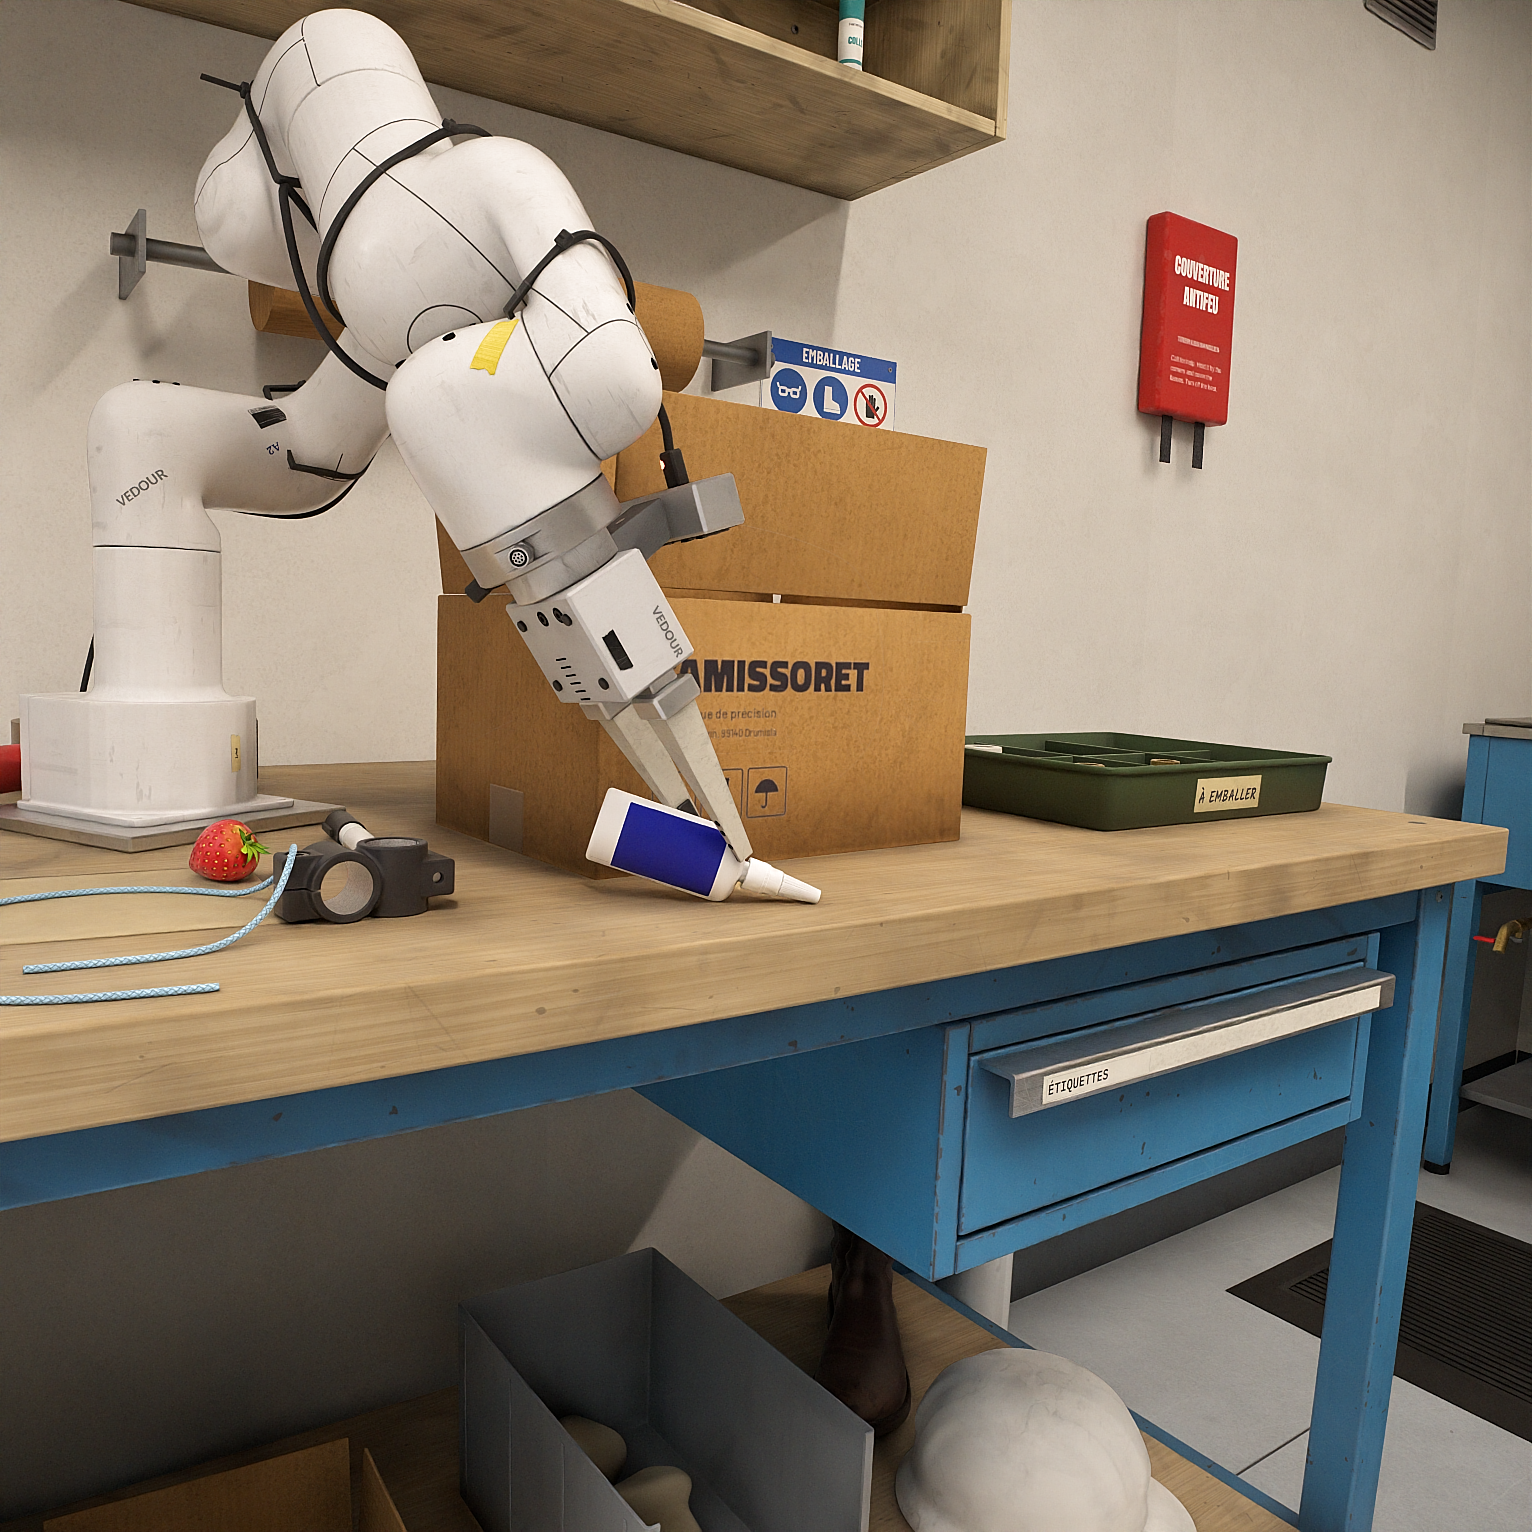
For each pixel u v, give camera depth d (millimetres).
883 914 637
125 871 670
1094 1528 1062
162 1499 851
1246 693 2080
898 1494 1163
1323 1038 963
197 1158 483
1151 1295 1933
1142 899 753
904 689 828
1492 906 2724
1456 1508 1440
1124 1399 1658
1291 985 920
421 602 1248
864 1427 970
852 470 769
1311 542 2144
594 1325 1212
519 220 542
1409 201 2218
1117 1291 1943
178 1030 441
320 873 564
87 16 1017
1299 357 2066
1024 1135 767
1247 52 1903
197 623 800
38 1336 1113
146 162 1058
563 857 722
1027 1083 717
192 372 1101
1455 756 2540
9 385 1019
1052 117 1675
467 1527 1105
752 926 601
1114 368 1801
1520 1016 2880
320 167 579
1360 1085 1007
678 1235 1523
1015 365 1685
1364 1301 1077
